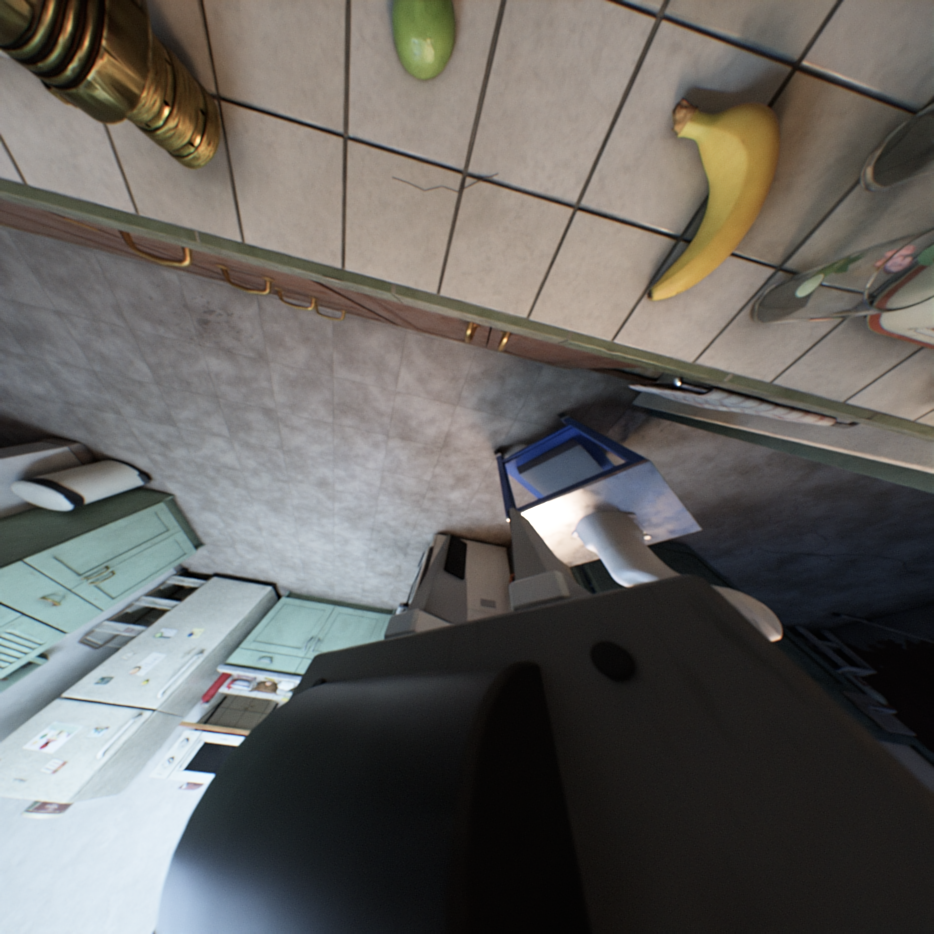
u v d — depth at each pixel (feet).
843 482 4.246
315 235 0.849
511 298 0.917
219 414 4.410
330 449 4.709
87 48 0.489
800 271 0.809
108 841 4.921
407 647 0.230
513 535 0.355
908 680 6.250
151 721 5.435
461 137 0.693
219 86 0.672
